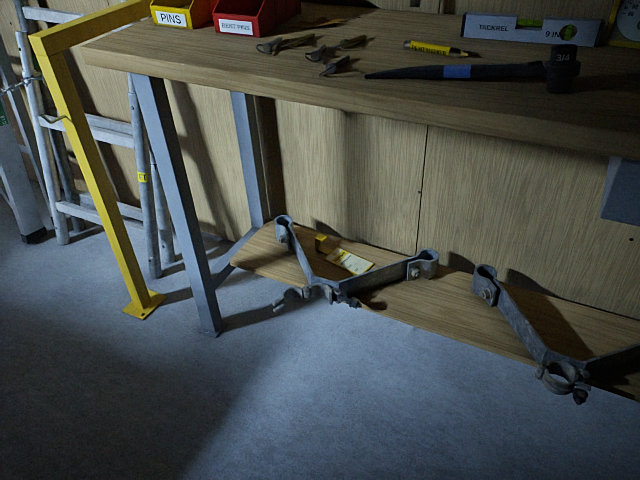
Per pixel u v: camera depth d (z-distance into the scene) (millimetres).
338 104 825
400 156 1338
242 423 1313
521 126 710
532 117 700
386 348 1476
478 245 1386
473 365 1417
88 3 1537
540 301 1320
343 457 1230
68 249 1905
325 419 1310
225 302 1651
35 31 1633
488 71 772
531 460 1206
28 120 1823
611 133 663
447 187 1327
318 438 1271
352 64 887
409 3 1109
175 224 1314
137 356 1499
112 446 1284
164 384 1418
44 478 1231
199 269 1387
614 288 1275
